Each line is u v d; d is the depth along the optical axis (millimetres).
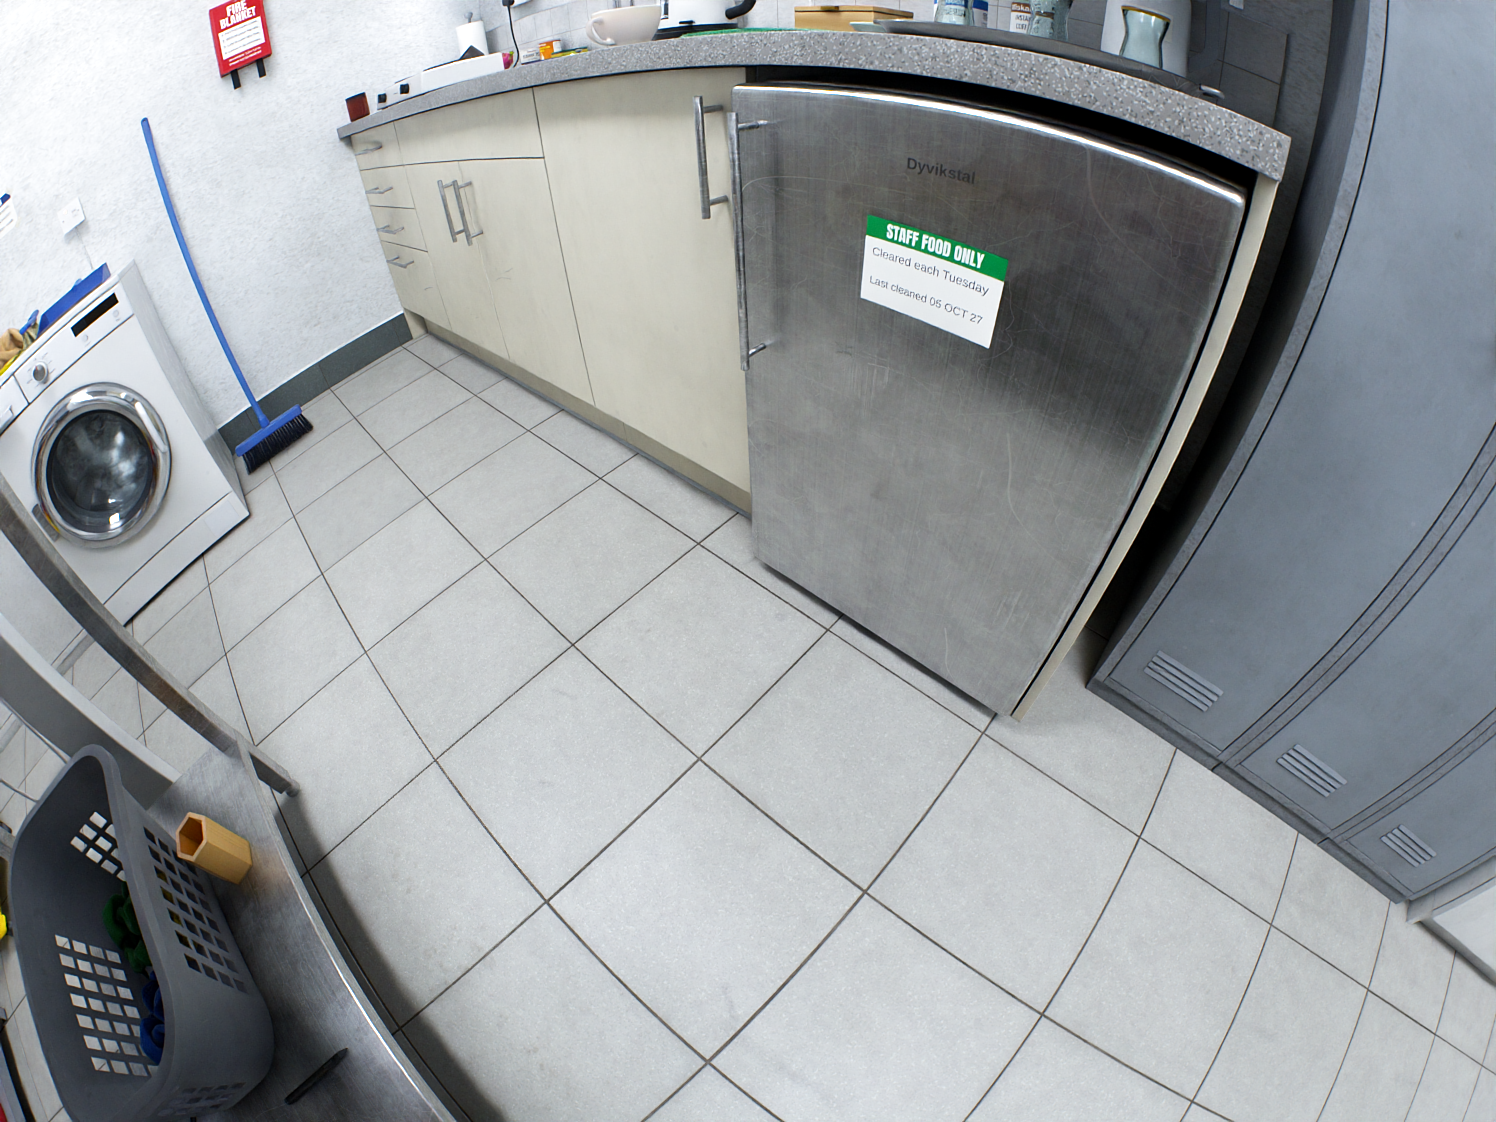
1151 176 339
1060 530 630
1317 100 408
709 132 645
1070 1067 575
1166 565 743
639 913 775
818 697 999
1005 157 417
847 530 906
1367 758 558
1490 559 312
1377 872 588
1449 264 231
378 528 1321
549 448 1476
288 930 548
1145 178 344
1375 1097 331
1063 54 364
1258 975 589
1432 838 472
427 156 1133
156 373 966
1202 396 453
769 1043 649
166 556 1192
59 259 756
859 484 827
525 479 1400
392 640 1100
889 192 519
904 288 584
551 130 819
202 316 1314
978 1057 609
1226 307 386
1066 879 763
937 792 877
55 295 802
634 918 770
